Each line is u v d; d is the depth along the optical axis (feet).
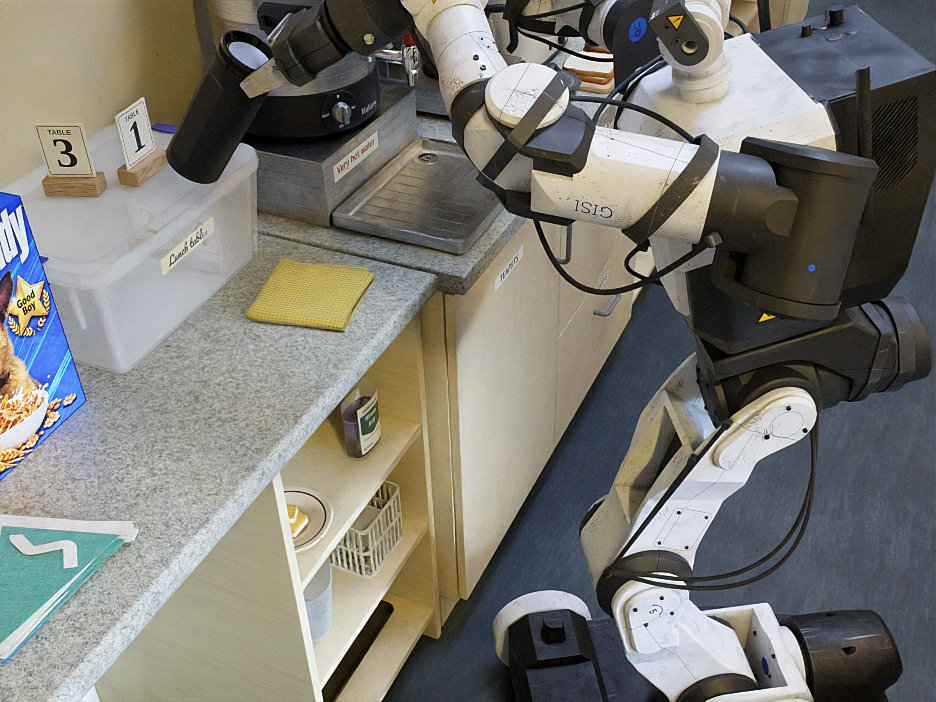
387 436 5.796
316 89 5.488
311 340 4.849
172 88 5.930
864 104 3.197
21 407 4.155
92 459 4.218
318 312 4.960
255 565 4.901
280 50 3.765
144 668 6.092
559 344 7.440
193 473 4.137
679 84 3.517
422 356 5.631
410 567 6.699
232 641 5.432
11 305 3.989
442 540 6.577
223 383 4.602
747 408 4.201
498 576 7.477
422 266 5.354
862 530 7.750
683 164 3.031
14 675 3.382
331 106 5.566
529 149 3.043
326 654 5.587
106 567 3.748
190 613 5.455
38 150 5.132
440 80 3.376
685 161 3.036
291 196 5.685
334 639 5.665
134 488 4.076
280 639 5.201
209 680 5.812
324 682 5.488
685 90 3.540
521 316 6.484
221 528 3.968
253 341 4.854
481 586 7.406
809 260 2.986
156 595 3.677
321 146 5.624
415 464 6.091
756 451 4.279
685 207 3.025
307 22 3.799
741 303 3.707
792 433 4.245
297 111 5.529
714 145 3.084
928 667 6.769
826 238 2.967
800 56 3.605
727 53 3.771
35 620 3.495
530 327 6.710
